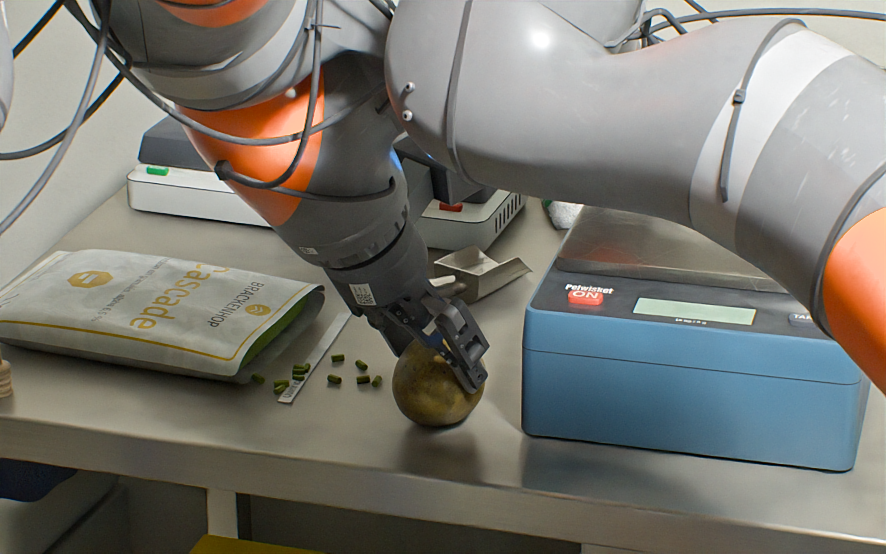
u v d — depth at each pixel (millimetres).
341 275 1634
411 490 1697
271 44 1345
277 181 1421
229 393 1817
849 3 2163
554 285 1746
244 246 2102
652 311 1700
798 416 1676
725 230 1283
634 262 1756
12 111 2485
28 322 1873
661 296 1726
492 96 1335
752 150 1250
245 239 2118
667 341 1681
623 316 1692
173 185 2150
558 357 1709
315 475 1717
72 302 1892
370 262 1624
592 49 1348
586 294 1720
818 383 1661
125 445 1758
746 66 1265
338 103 1504
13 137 2497
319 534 2581
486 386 1828
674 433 1708
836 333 1227
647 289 1739
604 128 1300
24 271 2049
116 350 1843
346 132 1512
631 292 1733
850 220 1202
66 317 1869
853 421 1671
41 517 2350
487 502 1681
